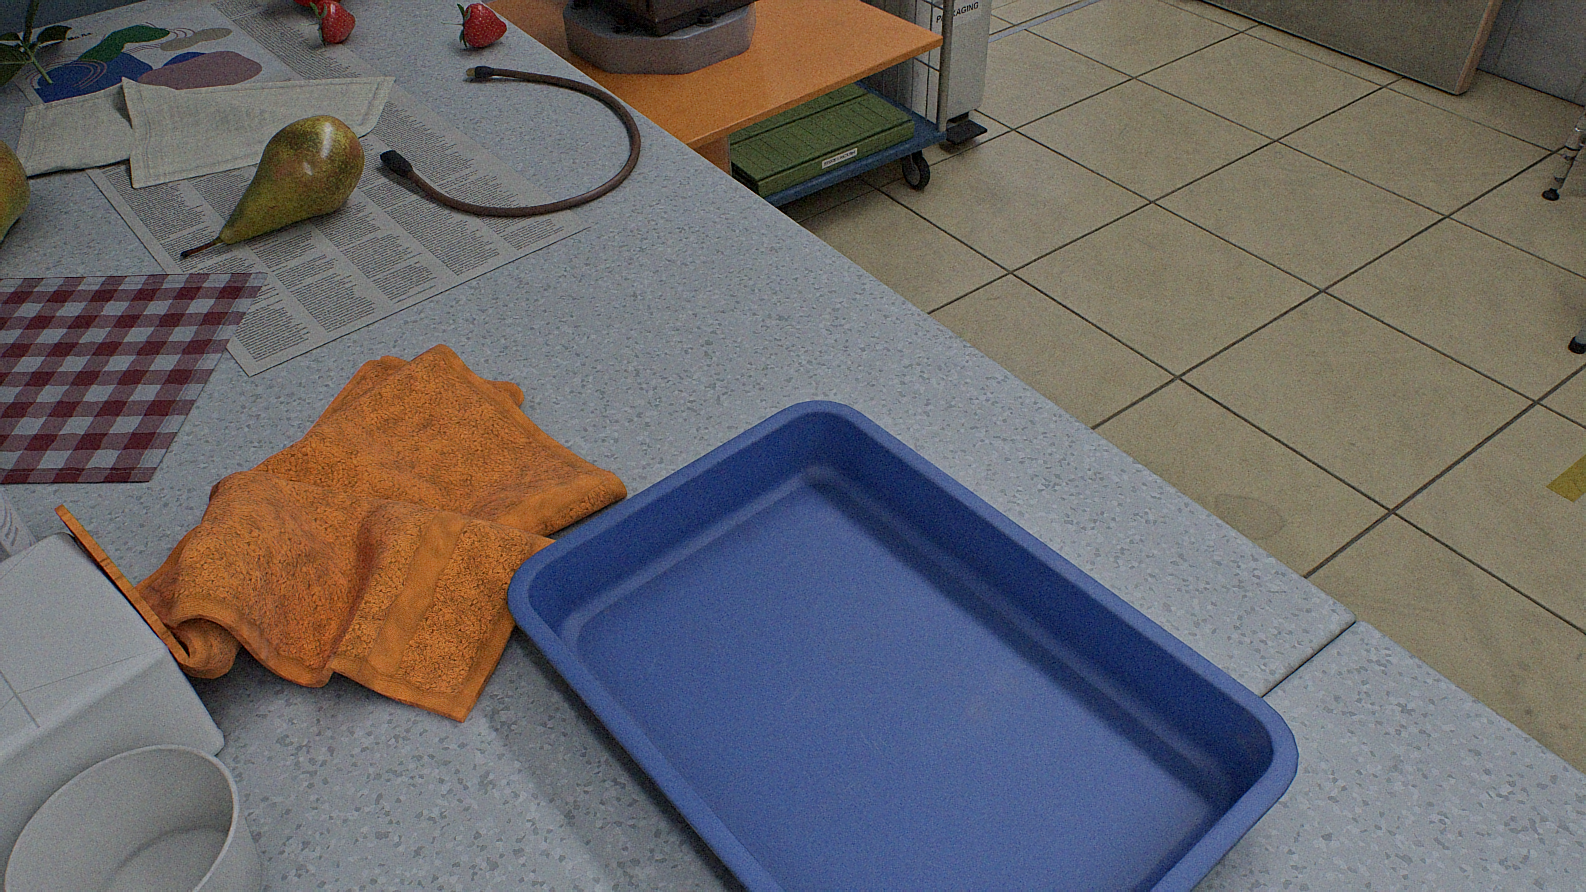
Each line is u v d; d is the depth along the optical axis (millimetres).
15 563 508
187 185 895
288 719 533
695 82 1377
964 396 682
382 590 542
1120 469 633
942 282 2311
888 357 711
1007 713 519
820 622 560
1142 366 2099
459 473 634
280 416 691
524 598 529
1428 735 506
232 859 440
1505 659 1608
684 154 904
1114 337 2167
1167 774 494
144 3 1168
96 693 459
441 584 557
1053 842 473
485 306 765
